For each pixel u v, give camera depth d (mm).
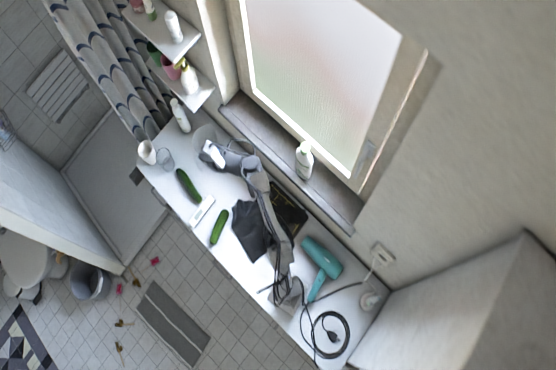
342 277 1541
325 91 1057
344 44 839
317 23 858
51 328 2295
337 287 1529
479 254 790
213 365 2229
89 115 2577
